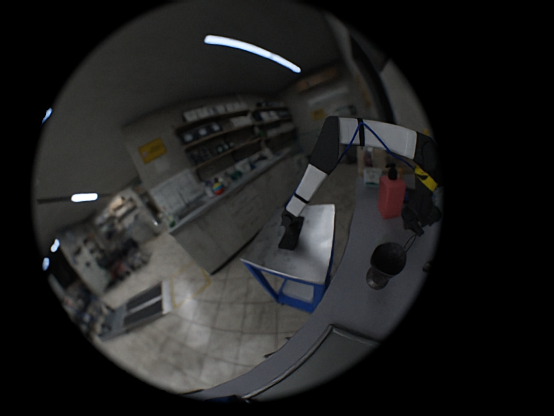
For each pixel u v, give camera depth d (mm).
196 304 1018
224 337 576
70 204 990
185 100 1545
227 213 1443
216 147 1742
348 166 2040
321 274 251
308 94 2074
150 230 4073
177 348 450
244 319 717
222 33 450
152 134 1368
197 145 1691
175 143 1578
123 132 1102
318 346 66
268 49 824
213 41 524
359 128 123
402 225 119
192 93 1446
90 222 2567
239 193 1524
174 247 2663
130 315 760
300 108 2522
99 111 518
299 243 405
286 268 340
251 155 2330
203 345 506
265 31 464
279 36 540
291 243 416
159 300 1120
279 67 1352
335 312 117
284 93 2533
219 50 715
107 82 318
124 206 3619
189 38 402
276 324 573
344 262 205
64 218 899
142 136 1287
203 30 351
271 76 1674
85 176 1087
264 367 66
